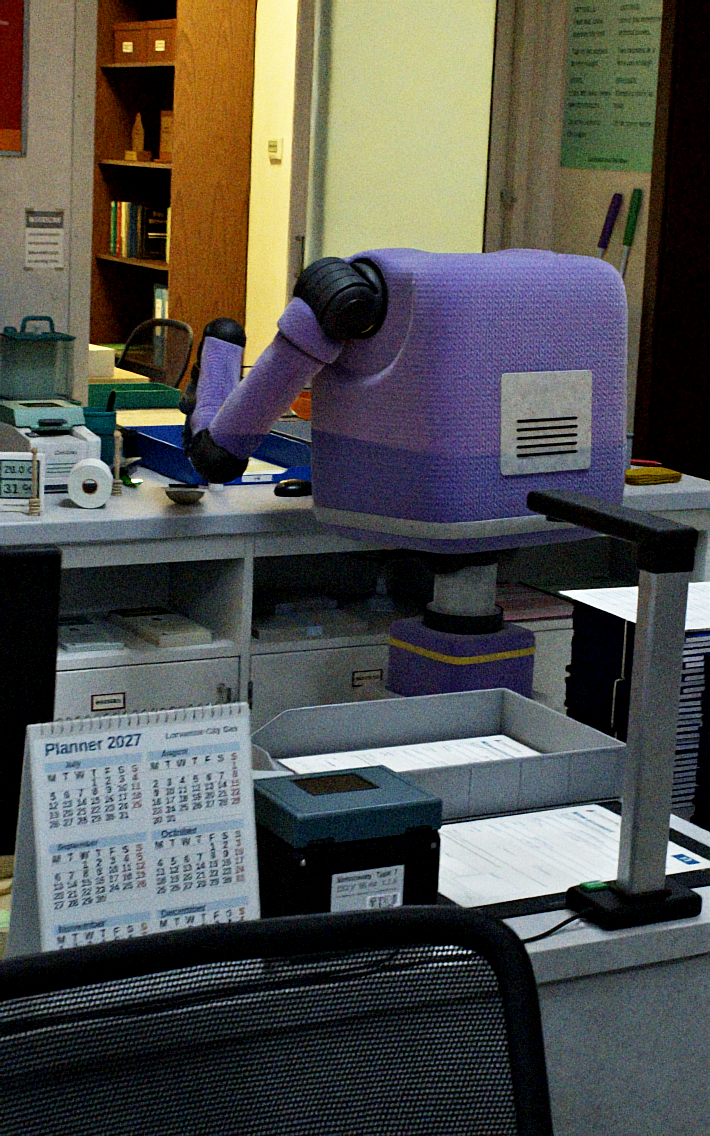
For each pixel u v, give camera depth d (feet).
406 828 5.930
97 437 11.885
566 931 6.206
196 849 5.665
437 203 20.100
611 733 7.982
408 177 19.898
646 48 19.050
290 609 12.529
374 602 12.849
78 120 18.088
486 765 7.189
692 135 18.888
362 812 5.851
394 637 11.196
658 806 6.266
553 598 13.227
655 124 18.943
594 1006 6.274
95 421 12.762
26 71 17.764
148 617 12.060
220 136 27.932
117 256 30.166
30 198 18.045
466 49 19.926
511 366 10.392
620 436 10.937
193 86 27.615
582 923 6.276
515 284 10.375
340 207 19.622
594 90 19.799
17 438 11.862
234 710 5.723
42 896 5.446
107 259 30.183
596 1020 6.288
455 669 10.866
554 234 20.556
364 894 5.906
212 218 28.107
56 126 18.029
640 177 19.273
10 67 17.704
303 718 7.765
